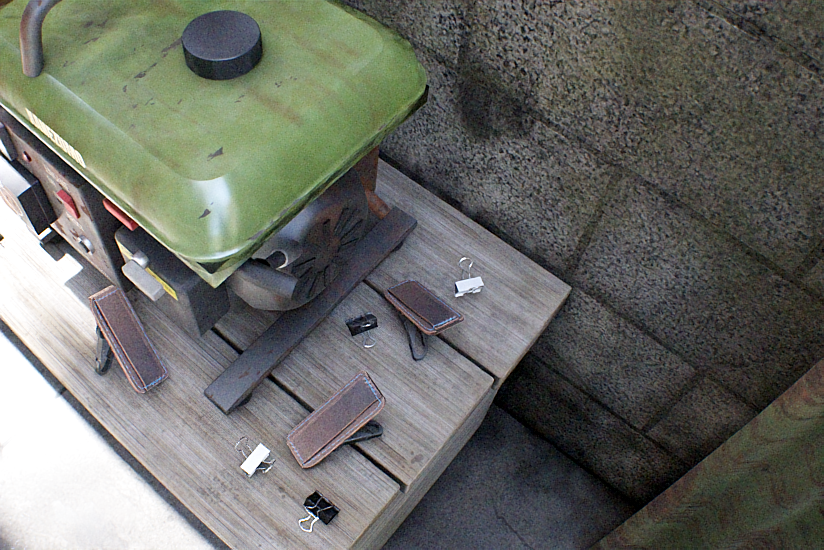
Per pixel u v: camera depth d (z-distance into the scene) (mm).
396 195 949
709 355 816
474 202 923
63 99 572
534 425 1220
